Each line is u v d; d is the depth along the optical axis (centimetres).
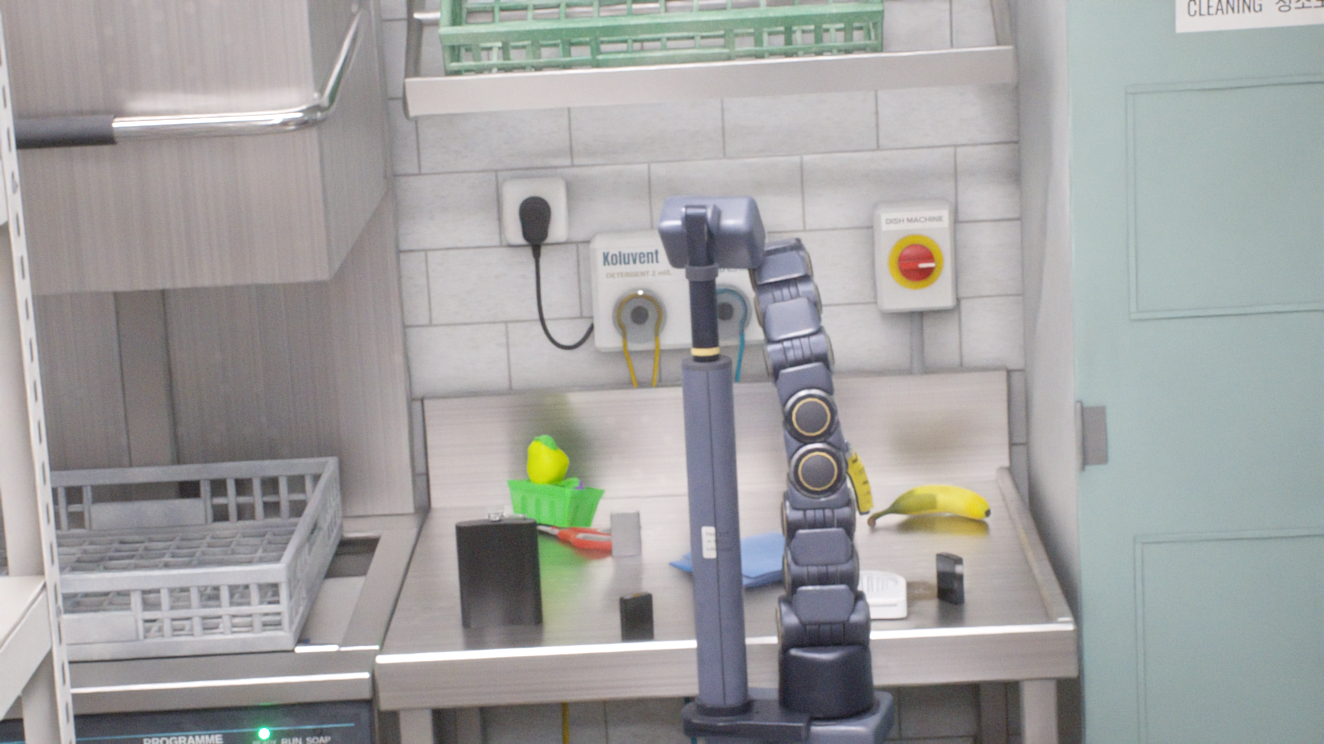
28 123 317.2
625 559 372.7
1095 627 347.9
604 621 348.2
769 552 366.8
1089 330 340.2
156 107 323.4
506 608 348.3
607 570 368.4
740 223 302.2
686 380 304.0
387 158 384.2
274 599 360.2
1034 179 374.4
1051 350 364.2
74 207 325.9
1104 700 349.8
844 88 343.5
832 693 308.9
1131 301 339.3
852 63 341.1
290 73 322.4
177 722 336.1
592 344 399.2
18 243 214.6
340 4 347.4
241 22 321.3
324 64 330.4
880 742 311.4
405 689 334.5
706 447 304.5
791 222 395.2
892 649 332.6
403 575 371.9
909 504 382.8
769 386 397.6
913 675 333.3
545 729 411.1
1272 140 335.2
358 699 335.0
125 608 360.7
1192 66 333.6
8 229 216.4
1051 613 337.3
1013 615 342.1
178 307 393.4
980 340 398.3
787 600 310.6
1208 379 341.3
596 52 340.5
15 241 213.7
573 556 375.2
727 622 308.6
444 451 400.2
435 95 343.3
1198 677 349.0
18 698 335.3
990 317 397.6
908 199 394.3
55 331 394.3
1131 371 341.2
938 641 332.3
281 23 321.2
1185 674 348.9
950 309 397.5
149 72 322.6
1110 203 337.0
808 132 392.6
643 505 397.0
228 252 326.7
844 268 396.4
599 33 338.5
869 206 394.6
